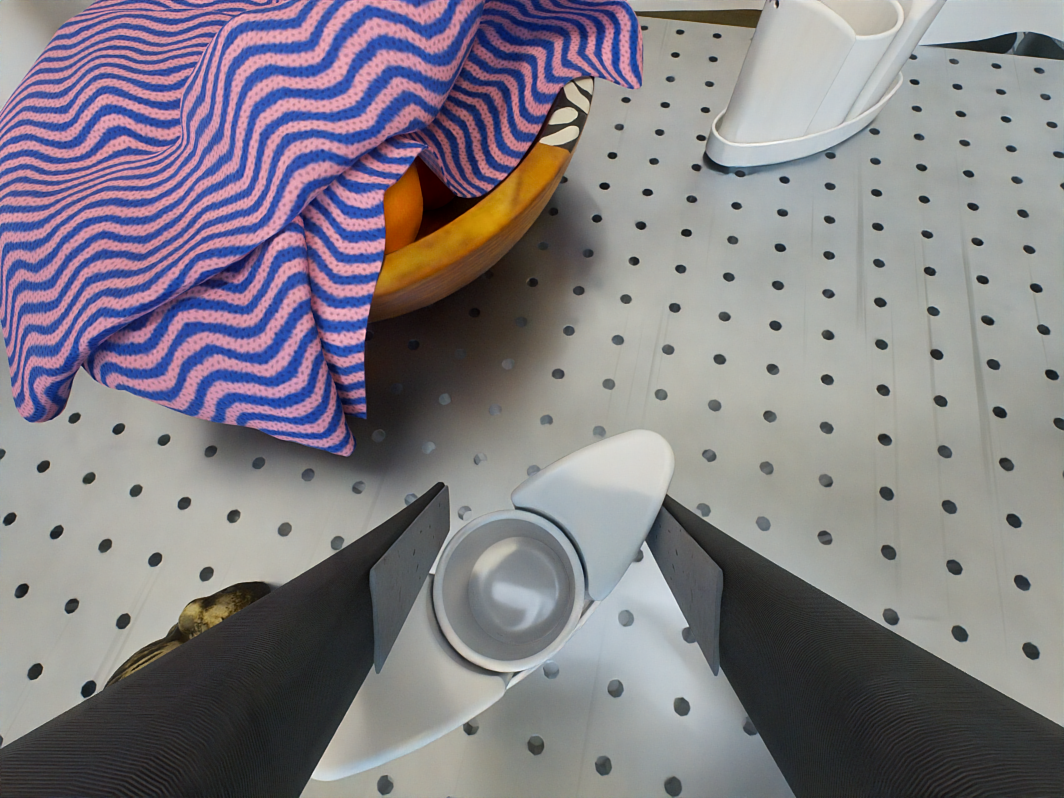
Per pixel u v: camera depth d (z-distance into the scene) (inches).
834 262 9.70
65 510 8.31
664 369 8.93
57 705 7.17
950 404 8.46
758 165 10.74
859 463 8.12
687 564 4.04
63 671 7.34
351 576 3.28
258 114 5.62
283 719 2.28
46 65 7.87
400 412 8.79
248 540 8.00
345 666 2.98
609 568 5.02
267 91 5.60
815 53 8.59
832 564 7.52
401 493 8.21
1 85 11.30
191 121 6.37
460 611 6.11
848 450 8.21
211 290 5.89
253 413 6.13
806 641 2.45
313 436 6.42
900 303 9.28
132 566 7.91
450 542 5.50
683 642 7.18
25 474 8.60
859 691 2.06
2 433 8.92
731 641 3.19
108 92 7.18
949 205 10.15
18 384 6.57
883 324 9.12
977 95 11.38
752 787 6.48
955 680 2.05
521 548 7.42
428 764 6.72
